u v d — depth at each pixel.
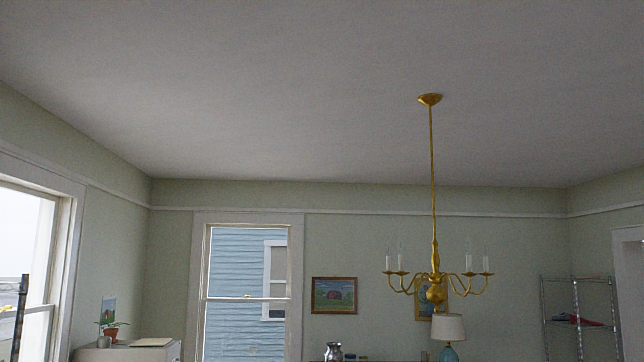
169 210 4.621
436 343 4.517
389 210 4.726
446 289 4.602
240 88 2.300
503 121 2.751
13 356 1.607
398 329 4.522
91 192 3.271
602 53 1.879
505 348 4.545
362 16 1.628
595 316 4.365
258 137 3.162
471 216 4.785
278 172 4.315
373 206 4.747
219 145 3.385
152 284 4.473
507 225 4.788
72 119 2.827
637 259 3.985
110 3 1.569
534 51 1.870
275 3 1.556
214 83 2.242
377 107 2.543
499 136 3.059
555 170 4.064
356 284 4.561
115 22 1.692
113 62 2.025
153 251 4.534
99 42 1.845
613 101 2.404
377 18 1.640
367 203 4.749
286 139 3.202
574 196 4.738
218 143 3.330
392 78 2.154
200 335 4.445
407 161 3.803
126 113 2.702
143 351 3.012
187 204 4.643
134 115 2.736
